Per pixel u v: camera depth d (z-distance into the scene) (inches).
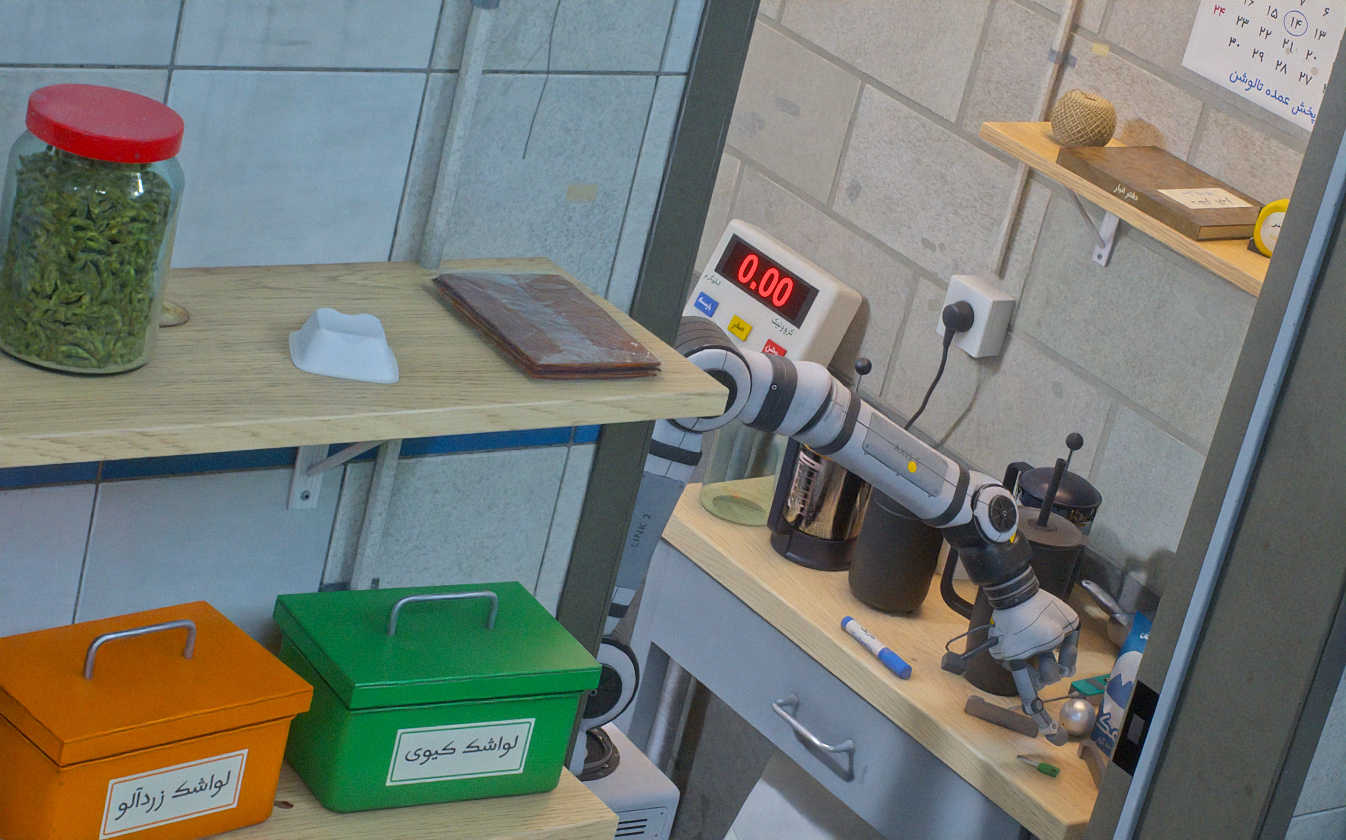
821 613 148.75
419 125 85.60
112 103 74.79
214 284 82.31
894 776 144.37
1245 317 149.46
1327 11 144.12
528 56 86.67
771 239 173.16
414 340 81.97
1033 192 160.03
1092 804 137.28
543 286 86.40
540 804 88.61
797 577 151.85
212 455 86.36
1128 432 155.89
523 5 85.79
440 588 89.87
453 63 85.26
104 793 79.41
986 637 143.95
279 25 81.40
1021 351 161.43
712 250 180.73
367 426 77.08
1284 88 146.37
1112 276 156.12
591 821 88.43
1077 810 136.43
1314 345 121.80
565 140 88.79
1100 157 148.48
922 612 151.50
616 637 132.32
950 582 145.43
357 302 83.49
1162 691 128.61
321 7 81.92
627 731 161.13
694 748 184.79
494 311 83.81
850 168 170.93
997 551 136.58
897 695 143.17
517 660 86.90
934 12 165.04
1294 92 145.91
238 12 80.48
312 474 88.20
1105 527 157.51
